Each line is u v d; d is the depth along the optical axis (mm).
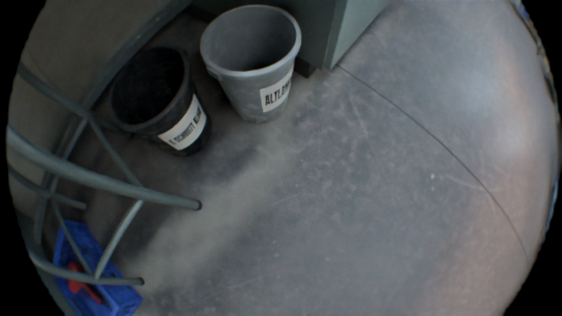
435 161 607
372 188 587
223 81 451
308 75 663
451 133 634
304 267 529
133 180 366
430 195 578
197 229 555
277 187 589
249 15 470
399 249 536
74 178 200
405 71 698
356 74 688
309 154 614
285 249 544
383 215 566
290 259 536
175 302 487
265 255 539
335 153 615
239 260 534
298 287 513
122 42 707
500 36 859
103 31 582
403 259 527
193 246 541
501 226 526
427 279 501
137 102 491
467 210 558
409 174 597
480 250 510
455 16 835
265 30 512
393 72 694
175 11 633
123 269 504
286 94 564
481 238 523
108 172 593
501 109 673
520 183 570
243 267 528
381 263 527
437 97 672
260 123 639
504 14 1049
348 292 506
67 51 464
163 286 500
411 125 640
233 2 549
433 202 571
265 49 574
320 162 608
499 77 729
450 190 580
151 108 553
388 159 610
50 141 559
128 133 600
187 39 735
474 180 586
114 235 333
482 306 416
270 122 640
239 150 617
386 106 657
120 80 412
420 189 584
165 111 375
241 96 487
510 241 496
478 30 827
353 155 613
